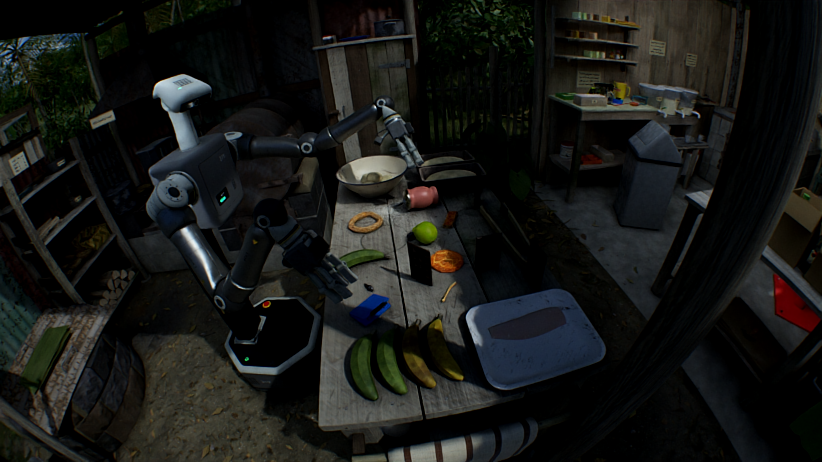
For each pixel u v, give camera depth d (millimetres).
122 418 996
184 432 1096
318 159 2279
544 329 645
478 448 527
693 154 2499
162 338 1610
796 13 95
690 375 1142
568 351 599
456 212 1081
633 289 1719
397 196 1242
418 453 521
